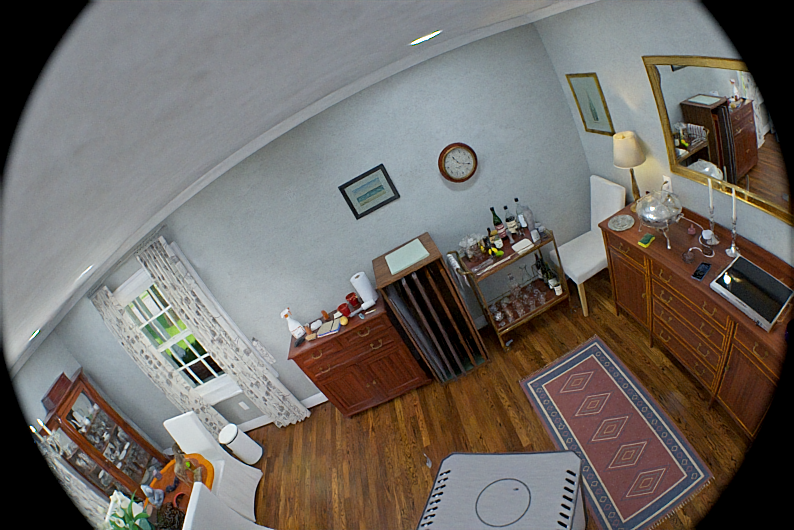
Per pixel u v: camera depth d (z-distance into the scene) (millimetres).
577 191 2975
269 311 3056
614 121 2151
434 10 889
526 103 2610
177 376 3078
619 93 1905
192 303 2804
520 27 2336
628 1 1255
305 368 2831
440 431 2614
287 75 868
